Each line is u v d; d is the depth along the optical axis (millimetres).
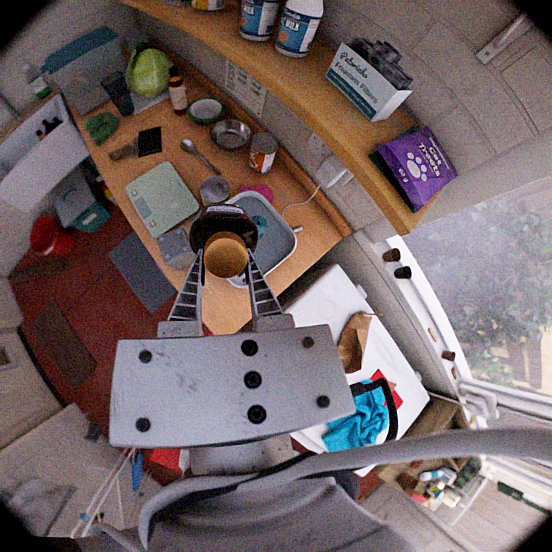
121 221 1231
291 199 602
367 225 551
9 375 606
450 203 311
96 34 252
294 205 602
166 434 58
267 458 65
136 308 1205
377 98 184
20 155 456
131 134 497
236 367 82
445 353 601
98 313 1124
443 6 77
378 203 217
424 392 696
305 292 618
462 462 657
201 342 85
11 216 671
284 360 89
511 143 148
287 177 608
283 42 181
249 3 132
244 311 532
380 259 582
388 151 195
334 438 562
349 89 202
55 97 417
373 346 650
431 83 183
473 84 137
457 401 627
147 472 996
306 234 601
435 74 168
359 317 627
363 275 711
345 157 207
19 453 319
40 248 885
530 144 129
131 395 63
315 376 87
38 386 810
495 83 112
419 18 113
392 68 146
